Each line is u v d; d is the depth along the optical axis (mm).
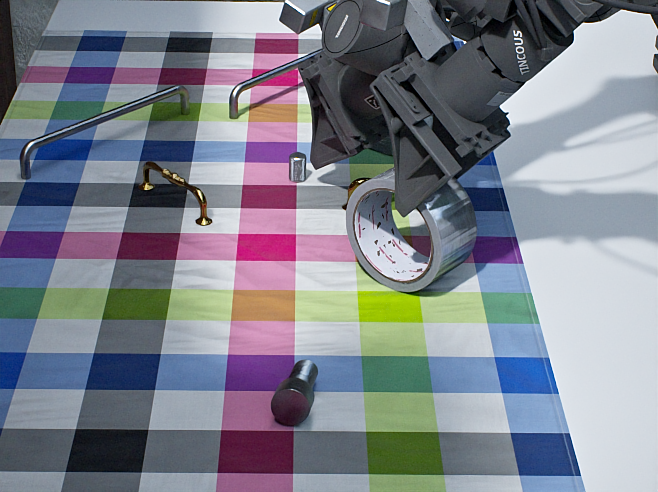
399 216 1408
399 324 1231
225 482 1036
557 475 1051
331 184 1467
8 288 1272
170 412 1111
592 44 1840
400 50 1268
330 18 1280
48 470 1045
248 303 1257
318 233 1373
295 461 1060
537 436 1093
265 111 1628
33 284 1279
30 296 1260
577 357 1192
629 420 1115
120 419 1102
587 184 1480
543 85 1715
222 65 1749
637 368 1179
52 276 1292
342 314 1244
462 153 1176
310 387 1101
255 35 1843
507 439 1089
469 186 1469
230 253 1335
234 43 1816
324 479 1042
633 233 1387
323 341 1205
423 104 1192
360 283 1291
